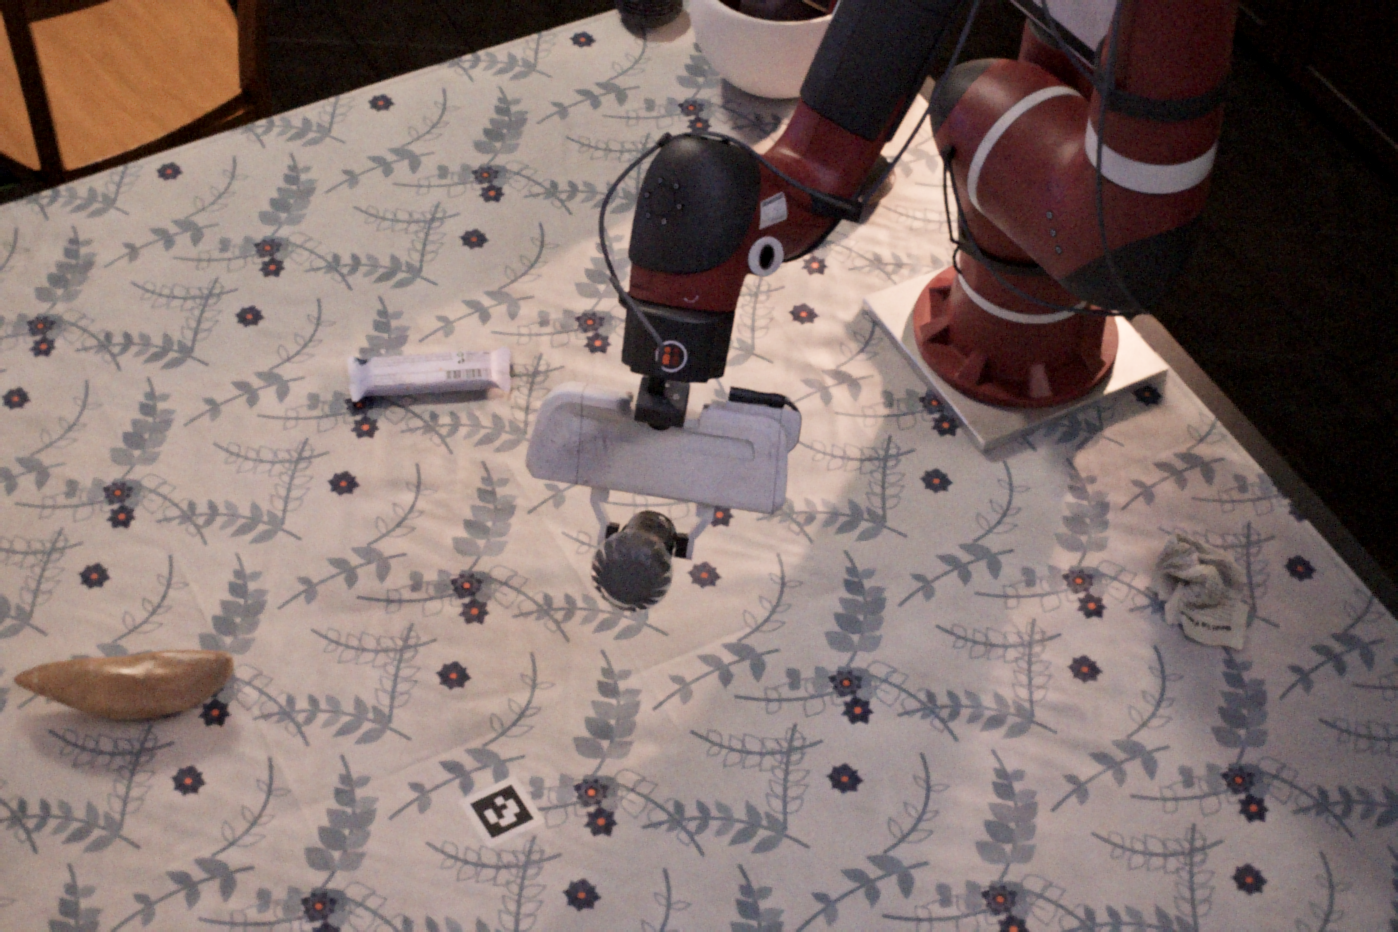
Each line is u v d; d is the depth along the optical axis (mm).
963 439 2207
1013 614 2065
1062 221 1882
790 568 2095
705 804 1921
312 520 2117
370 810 1906
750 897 1860
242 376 2238
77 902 1834
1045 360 2217
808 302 2328
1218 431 2224
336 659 2011
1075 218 1867
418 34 3919
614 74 2566
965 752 1963
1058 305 1956
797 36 2409
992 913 1855
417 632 2034
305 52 3879
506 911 1845
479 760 1944
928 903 1860
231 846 1877
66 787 1909
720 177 1677
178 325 2283
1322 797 1937
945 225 2412
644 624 2047
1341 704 2005
